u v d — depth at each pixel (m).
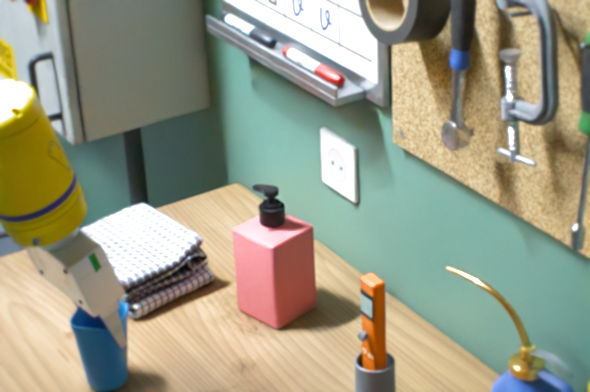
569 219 1.474
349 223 1.921
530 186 1.517
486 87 1.534
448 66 1.586
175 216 2.095
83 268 1.549
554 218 1.496
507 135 1.526
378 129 1.782
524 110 1.423
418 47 1.627
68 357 1.770
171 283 1.880
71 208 1.535
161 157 2.444
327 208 1.964
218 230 2.051
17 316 1.862
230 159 2.198
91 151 2.752
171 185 2.442
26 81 2.200
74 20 2.014
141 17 2.072
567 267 1.522
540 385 1.521
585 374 1.550
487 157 1.571
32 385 1.718
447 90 1.601
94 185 2.795
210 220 2.079
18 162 1.471
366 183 1.848
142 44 2.091
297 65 1.841
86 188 2.843
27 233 1.527
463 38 1.470
